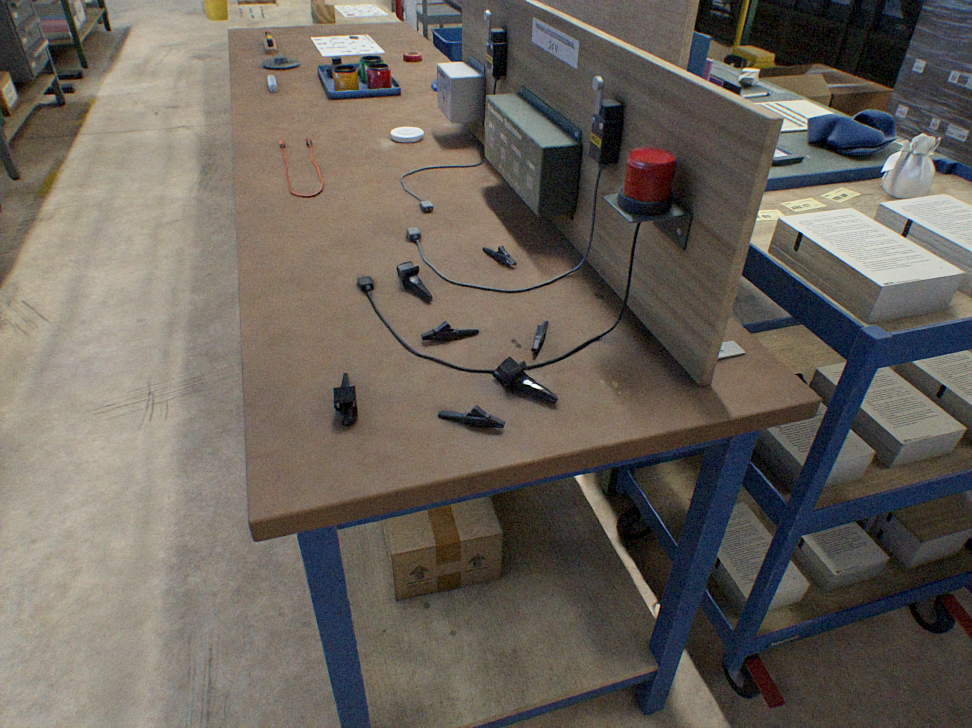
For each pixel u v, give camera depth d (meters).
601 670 1.251
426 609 1.346
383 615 1.334
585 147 1.072
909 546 1.415
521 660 1.264
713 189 0.774
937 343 0.899
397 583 1.327
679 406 0.839
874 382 1.277
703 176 0.788
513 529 1.510
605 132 0.944
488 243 1.185
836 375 1.293
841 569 1.368
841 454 1.120
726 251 0.770
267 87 1.949
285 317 0.985
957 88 2.561
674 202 0.846
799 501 1.040
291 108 1.792
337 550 0.806
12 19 3.868
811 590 1.397
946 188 1.319
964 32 2.508
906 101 2.776
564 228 1.206
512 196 1.351
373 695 1.207
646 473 1.656
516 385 0.850
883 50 5.371
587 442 0.784
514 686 1.224
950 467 1.184
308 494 0.713
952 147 2.625
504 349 0.930
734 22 6.367
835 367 1.313
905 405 1.224
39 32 4.300
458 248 1.168
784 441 1.142
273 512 0.693
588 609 1.353
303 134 1.628
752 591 1.201
